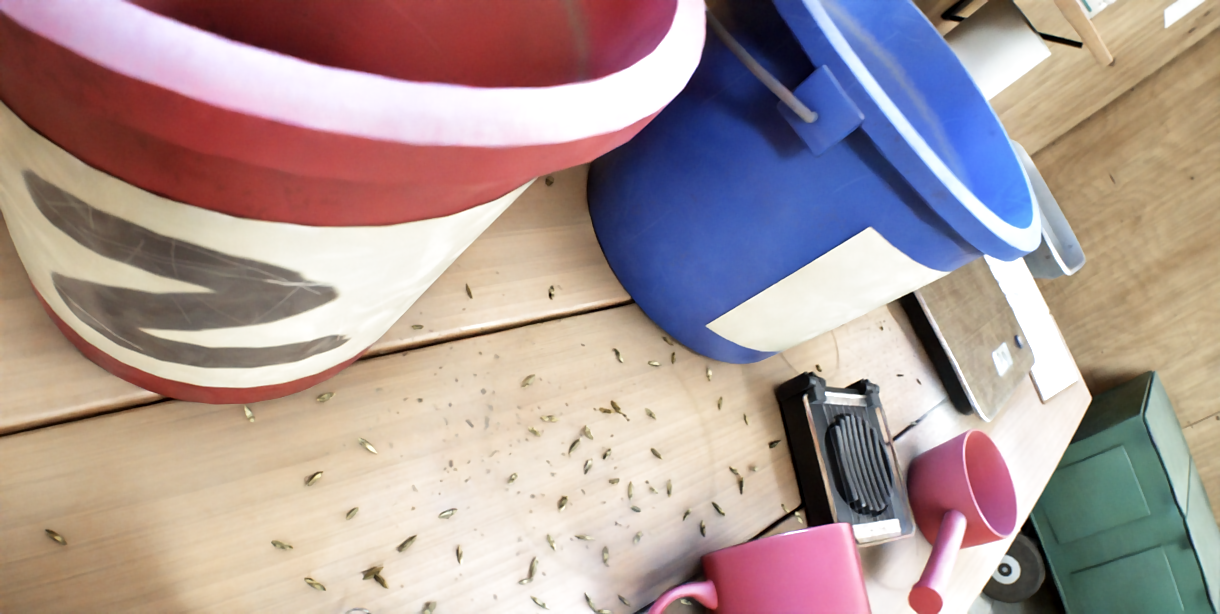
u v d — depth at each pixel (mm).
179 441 234
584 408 359
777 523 412
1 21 74
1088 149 2171
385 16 303
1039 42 746
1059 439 772
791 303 367
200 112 91
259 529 239
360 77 106
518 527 306
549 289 381
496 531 299
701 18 193
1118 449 1715
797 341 418
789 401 444
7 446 192
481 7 279
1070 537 1848
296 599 235
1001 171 396
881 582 437
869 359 554
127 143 110
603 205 414
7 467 189
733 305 381
